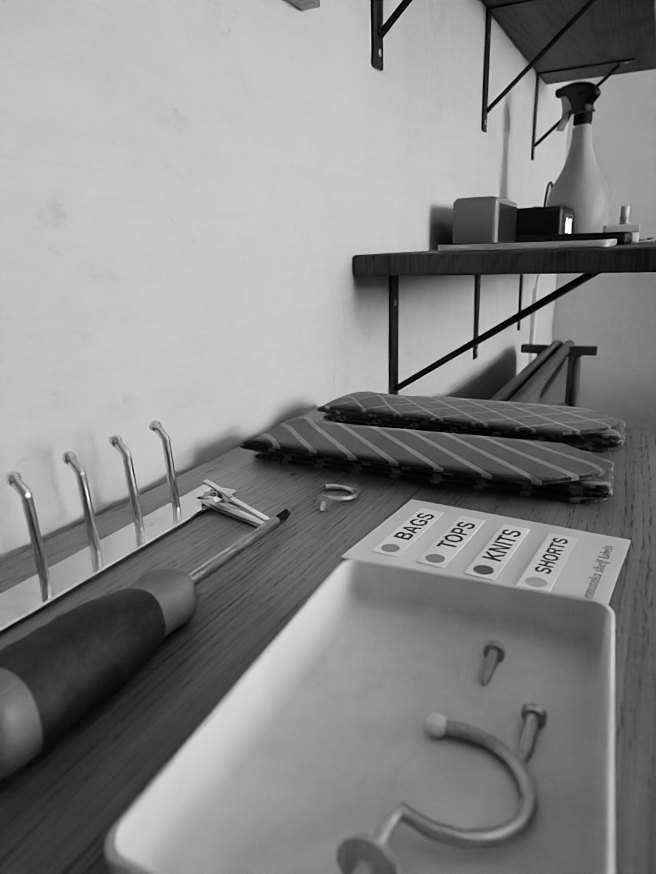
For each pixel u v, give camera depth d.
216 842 0.164
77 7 0.350
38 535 0.290
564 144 1.945
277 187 0.544
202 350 0.475
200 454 0.485
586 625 0.237
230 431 0.517
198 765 0.175
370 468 0.434
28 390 0.345
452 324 1.062
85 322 0.375
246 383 0.531
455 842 0.156
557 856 0.158
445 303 1.015
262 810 0.173
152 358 0.428
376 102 0.706
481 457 0.407
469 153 1.049
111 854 0.142
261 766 0.187
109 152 0.379
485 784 0.179
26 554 0.334
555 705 0.208
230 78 0.473
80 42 0.354
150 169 0.409
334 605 0.259
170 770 0.164
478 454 0.413
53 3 0.337
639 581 0.290
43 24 0.333
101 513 0.401
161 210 0.422
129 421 0.414
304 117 0.573
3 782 0.190
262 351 0.548
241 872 0.156
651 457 0.453
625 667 0.232
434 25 0.843
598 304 2.055
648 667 0.232
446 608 0.258
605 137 1.930
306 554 0.324
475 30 1.008
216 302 0.484
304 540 0.339
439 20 0.858
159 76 0.409
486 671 0.219
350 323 0.703
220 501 0.393
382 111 0.723
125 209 0.394
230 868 0.157
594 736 0.192
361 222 0.702
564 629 0.240
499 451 0.418
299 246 0.587
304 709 0.209
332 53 0.607
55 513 0.369
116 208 0.387
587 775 0.180
